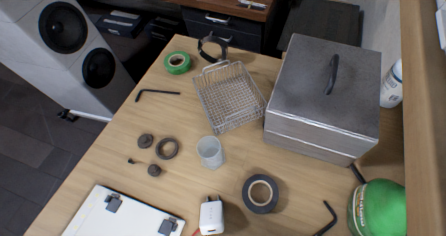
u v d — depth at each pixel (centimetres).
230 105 49.7
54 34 90.1
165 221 36.1
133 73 165.7
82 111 135.9
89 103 121.4
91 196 38.6
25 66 100.7
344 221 37.2
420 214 8.5
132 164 42.8
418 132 10.1
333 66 33.7
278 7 116.4
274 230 36.6
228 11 88.5
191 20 106.2
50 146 135.4
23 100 153.9
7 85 161.1
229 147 44.4
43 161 130.4
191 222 37.3
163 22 179.9
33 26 79.9
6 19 73.5
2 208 117.0
